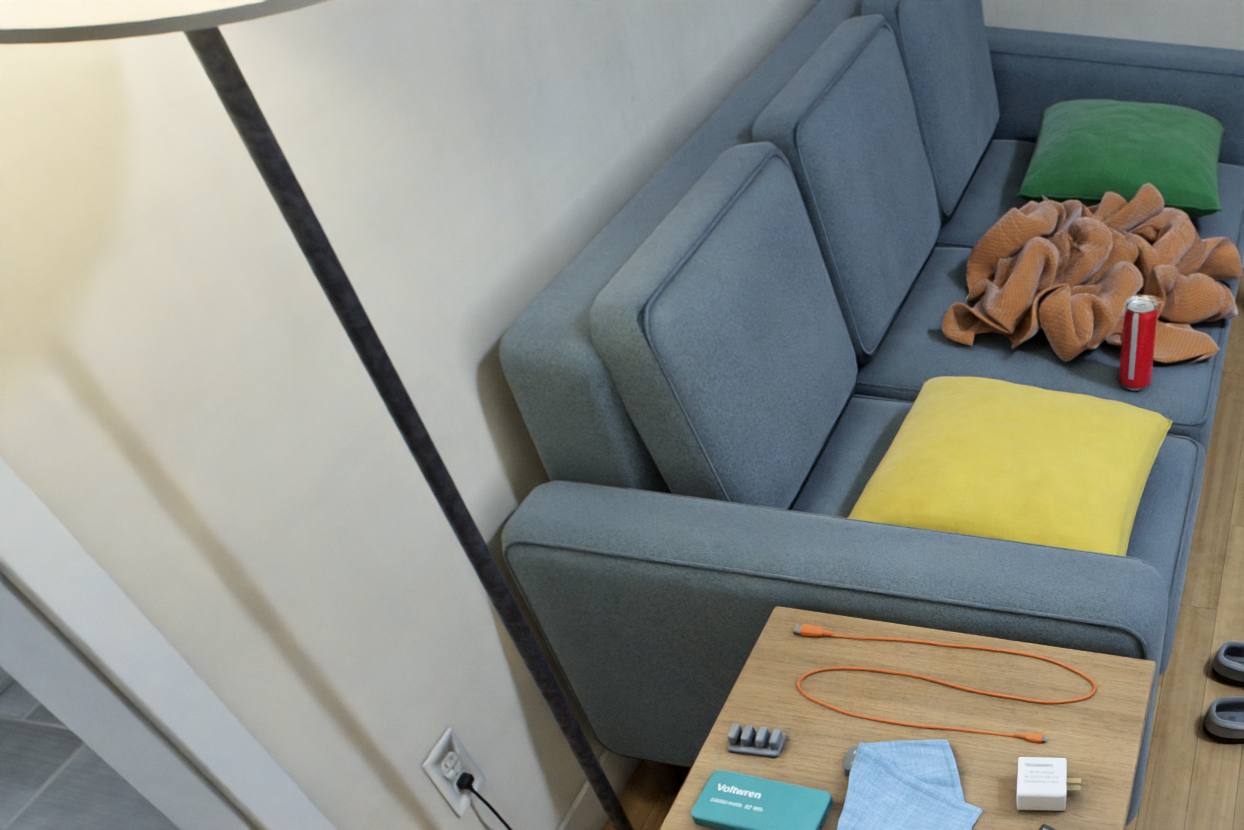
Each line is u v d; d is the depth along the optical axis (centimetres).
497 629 148.7
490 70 130.1
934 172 214.7
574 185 149.4
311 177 108.2
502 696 152.2
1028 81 246.0
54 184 85.4
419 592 132.7
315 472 114.5
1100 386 190.2
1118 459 159.7
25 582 86.9
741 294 143.9
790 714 122.8
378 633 127.1
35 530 86.9
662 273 133.5
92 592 92.2
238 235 101.5
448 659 139.9
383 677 129.1
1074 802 116.2
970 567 135.7
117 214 90.5
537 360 132.7
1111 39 245.7
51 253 86.0
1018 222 200.1
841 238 175.0
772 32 198.8
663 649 148.6
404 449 126.4
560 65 142.4
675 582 138.5
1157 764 195.1
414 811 138.2
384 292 119.7
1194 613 219.3
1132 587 134.3
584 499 142.0
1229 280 220.5
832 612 137.2
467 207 130.0
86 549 92.4
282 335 107.9
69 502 90.4
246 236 102.3
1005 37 244.9
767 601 137.9
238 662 109.1
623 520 139.6
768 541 137.8
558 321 134.7
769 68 184.7
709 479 145.4
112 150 89.2
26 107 82.6
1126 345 183.0
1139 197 207.3
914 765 116.6
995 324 193.2
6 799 184.6
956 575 134.8
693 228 140.2
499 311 138.6
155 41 91.2
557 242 147.8
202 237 98.1
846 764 116.9
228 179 99.6
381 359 91.6
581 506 141.2
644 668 152.7
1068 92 246.2
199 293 98.6
